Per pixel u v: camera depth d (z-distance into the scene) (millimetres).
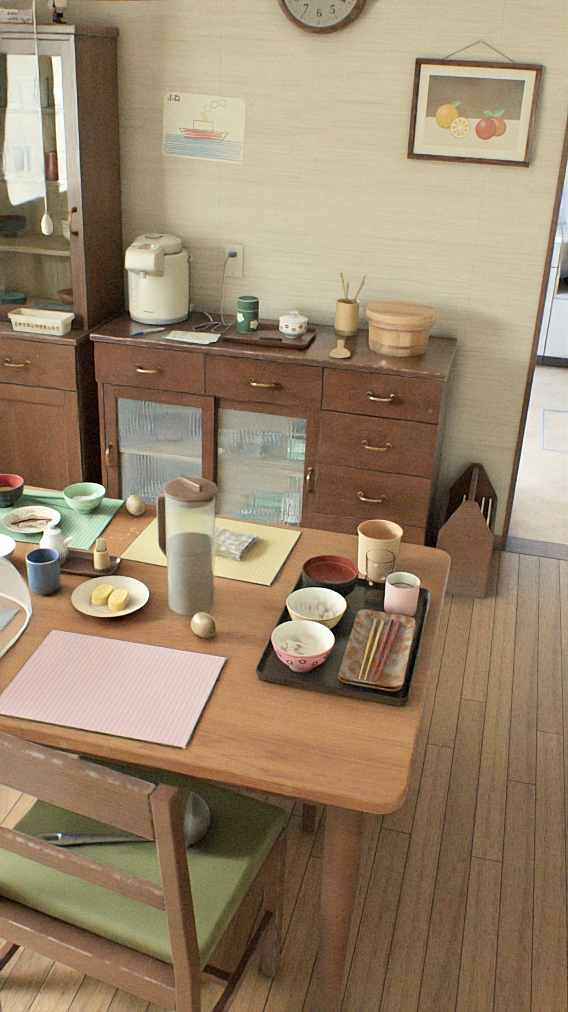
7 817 2288
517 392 3359
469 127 3019
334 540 2174
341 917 1621
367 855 2228
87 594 1901
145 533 2161
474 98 2979
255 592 1954
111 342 3182
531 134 2974
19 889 1563
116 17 3147
